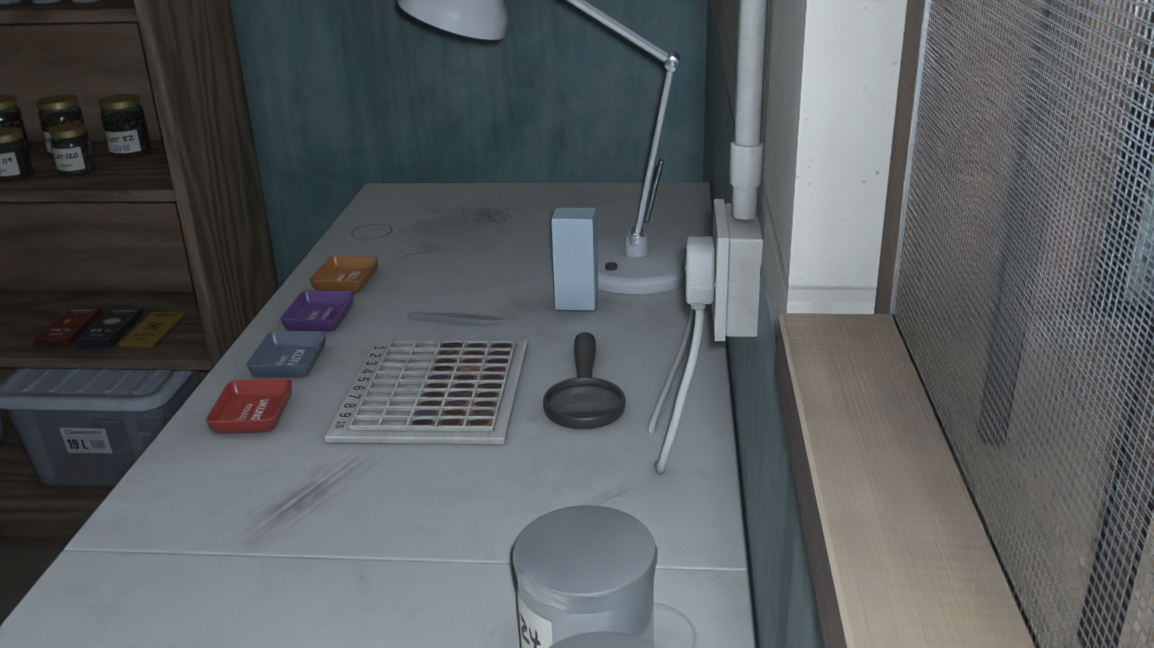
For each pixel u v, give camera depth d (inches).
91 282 92.92
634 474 37.83
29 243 91.70
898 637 13.60
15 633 31.32
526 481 37.64
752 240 30.49
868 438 17.89
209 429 41.58
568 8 79.31
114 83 84.54
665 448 34.56
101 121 86.08
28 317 88.52
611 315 49.87
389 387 43.56
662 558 33.53
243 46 82.72
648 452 39.10
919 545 15.27
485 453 39.39
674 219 61.34
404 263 56.53
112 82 84.52
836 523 15.80
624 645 23.86
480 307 51.15
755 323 31.65
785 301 24.67
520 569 26.43
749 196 31.20
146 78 84.13
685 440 39.77
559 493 36.92
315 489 37.60
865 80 21.85
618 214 62.40
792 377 20.01
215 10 78.45
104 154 83.02
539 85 82.11
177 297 91.33
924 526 15.67
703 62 80.25
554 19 79.76
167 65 71.05
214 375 45.66
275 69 83.33
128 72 84.03
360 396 42.93
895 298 22.06
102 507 37.01
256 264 86.70
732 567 33.04
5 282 93.66
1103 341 20.81
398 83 82.99
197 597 32.53
